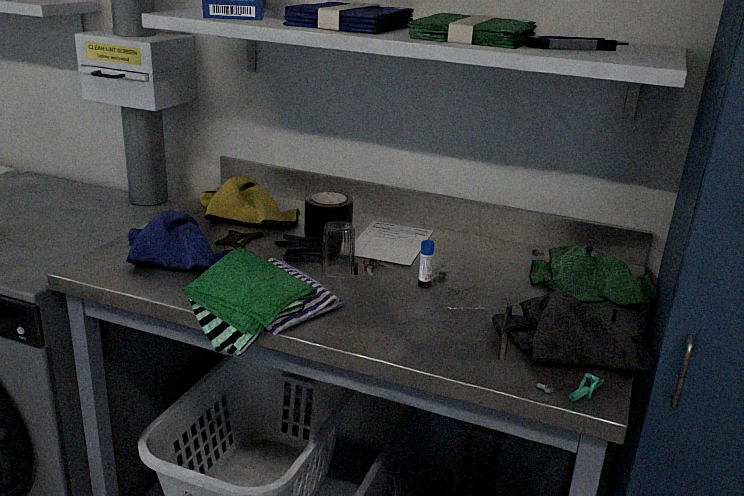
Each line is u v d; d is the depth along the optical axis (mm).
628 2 1390
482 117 1579
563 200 1577
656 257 1546
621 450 1566
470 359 1169
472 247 1598
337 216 1556
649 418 1174
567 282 1373
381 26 1360
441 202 1672
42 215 1773
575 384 1118
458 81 1570
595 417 1043
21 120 2101
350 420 2040
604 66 1164
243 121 1816
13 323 1448
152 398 1846
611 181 1524
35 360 1471
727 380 1102
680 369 1090
